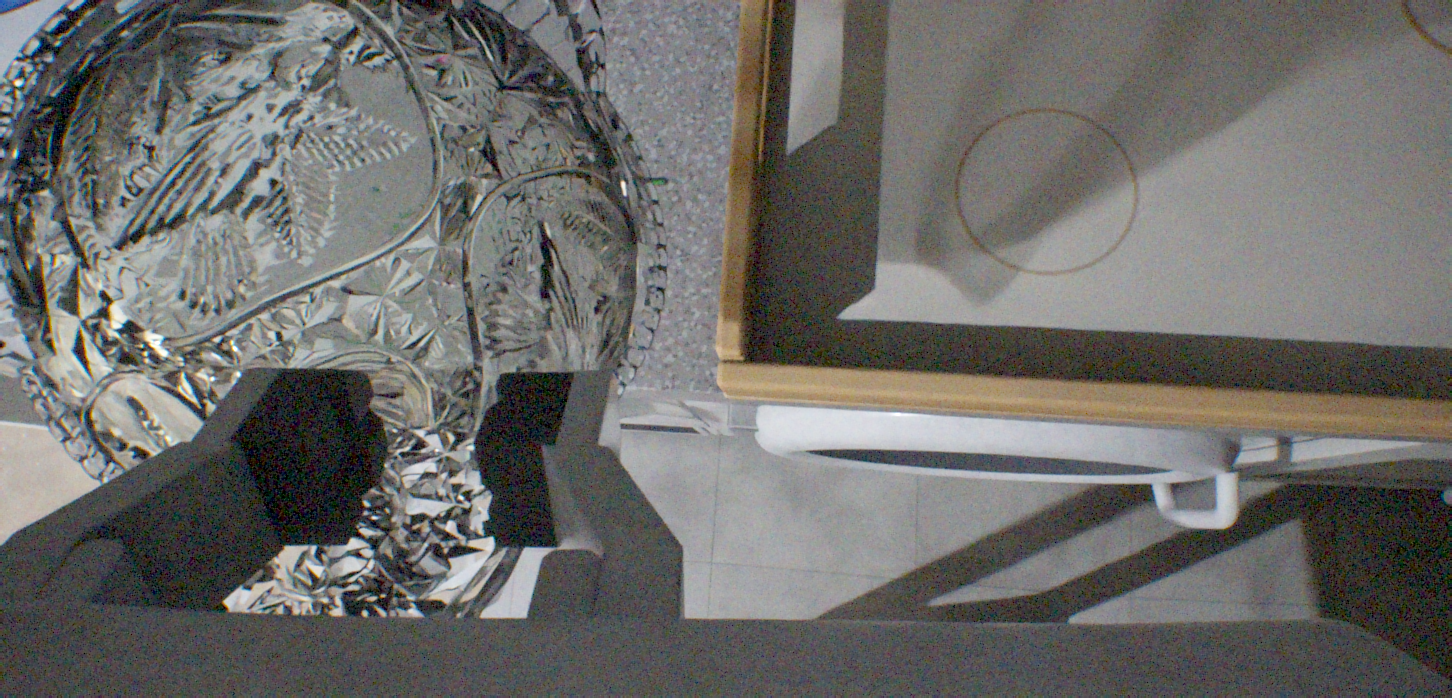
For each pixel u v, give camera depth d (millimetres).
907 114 394
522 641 65
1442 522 1185
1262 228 369
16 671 61
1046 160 384
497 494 102
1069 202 380
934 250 382
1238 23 387
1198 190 375
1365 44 379
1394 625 1167
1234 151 377
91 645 63
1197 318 365
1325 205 368
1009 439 621
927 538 1253
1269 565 1200
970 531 1250
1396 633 1165
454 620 68
